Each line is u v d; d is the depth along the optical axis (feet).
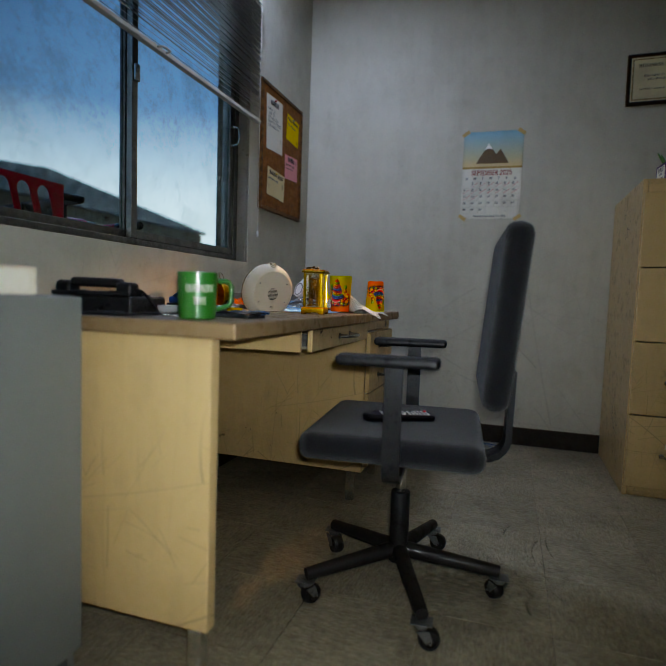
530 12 9.494
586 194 9.380
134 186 6.333
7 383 2.897
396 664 3.858
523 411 9.906
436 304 10.288
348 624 4.311
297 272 10.688
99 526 3.721
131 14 6.157
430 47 10.056
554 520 6.529
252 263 8.821
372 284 7.302
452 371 10.266
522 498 7.231
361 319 5.974
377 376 7.176
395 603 4.631
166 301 6.673
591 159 9.325
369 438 4.156
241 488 7.252
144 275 6.247
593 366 9.499
